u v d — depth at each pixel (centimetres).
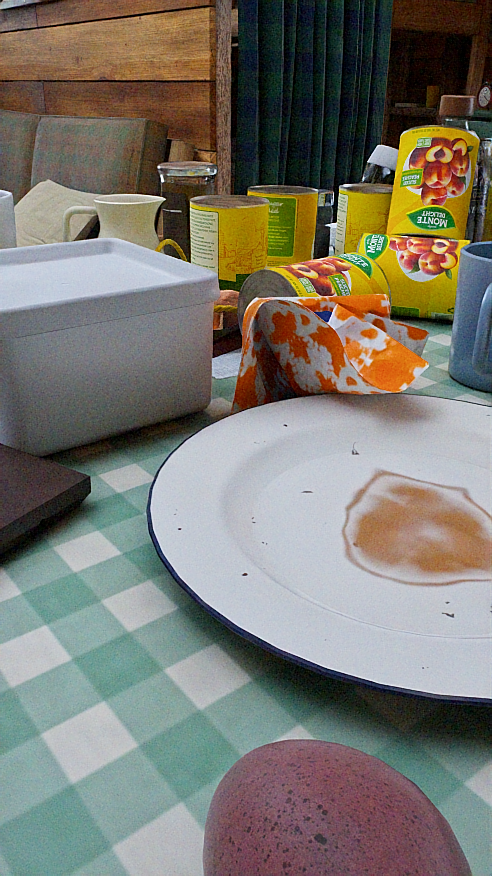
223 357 57.8
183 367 44.8
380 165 83.5
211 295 43.5
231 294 61.1
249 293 55.4
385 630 26.6
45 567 32.5
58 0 226.0
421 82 437.2
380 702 25.6
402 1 335.4
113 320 40.5
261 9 182.3
